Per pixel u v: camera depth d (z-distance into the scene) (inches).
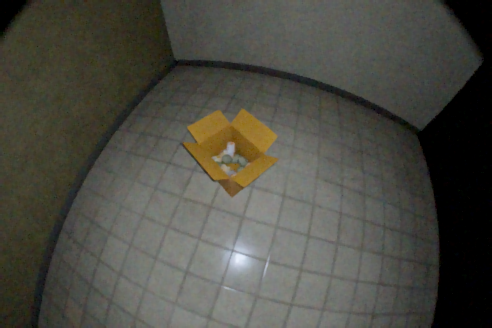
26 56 11.85
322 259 33.39
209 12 41.00
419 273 28.96
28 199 23.70
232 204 38.90
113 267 32.55
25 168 21.68
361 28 30.06
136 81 49.42
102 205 38.91
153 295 30.57
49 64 18.40
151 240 35.52
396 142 47.85
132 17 32.23
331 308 28.77
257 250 34.73
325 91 57.62
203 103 53.29
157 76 58.63
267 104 52.74
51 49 16.72
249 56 55.50
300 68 53.40
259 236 35.92
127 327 26.92
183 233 36.27
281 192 39.94
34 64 14.76
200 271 33.02
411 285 28.04
